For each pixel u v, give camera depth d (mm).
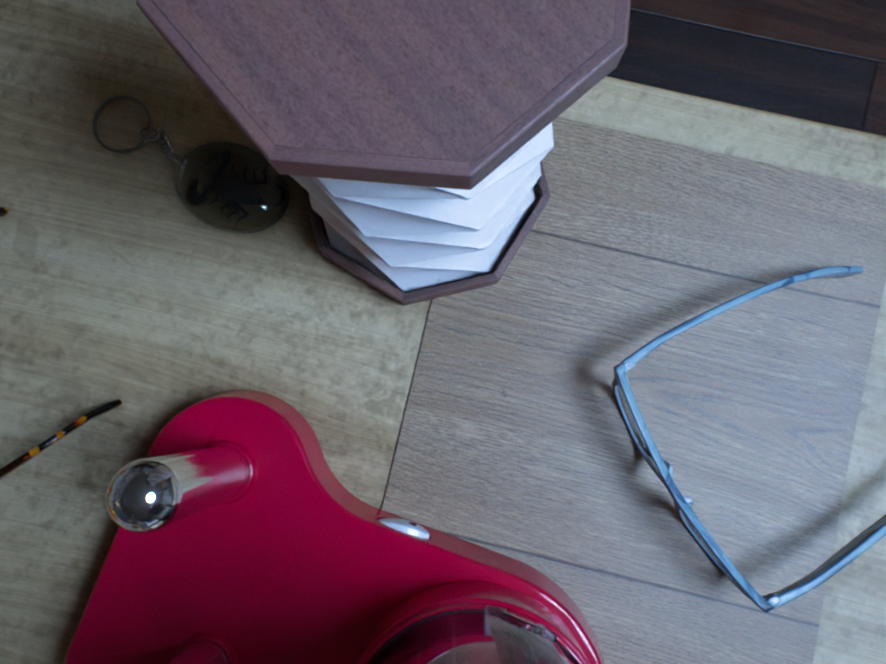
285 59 242
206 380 508
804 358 511
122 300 511
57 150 517
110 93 520
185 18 243
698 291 513
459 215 359
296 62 242
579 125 520
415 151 240
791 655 499
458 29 242
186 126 519
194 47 243
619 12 242
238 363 509
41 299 511
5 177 516
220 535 470
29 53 521
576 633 467
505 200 373
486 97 241
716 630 499
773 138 522
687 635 499
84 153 517
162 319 511
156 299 511
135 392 507
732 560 502
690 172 519
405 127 240
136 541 470
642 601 500
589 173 518
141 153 518
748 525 504
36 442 505
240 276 513
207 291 512
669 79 1264
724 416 508
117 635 466
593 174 518
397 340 511
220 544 470
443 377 508
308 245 515
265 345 510
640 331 511
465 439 506
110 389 507
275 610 467
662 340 472
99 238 514
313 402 508
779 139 522
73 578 499
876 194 518
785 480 506
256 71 242
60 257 513
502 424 506
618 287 513
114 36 523
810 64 1267
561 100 241
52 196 515
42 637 497
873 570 504
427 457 505
